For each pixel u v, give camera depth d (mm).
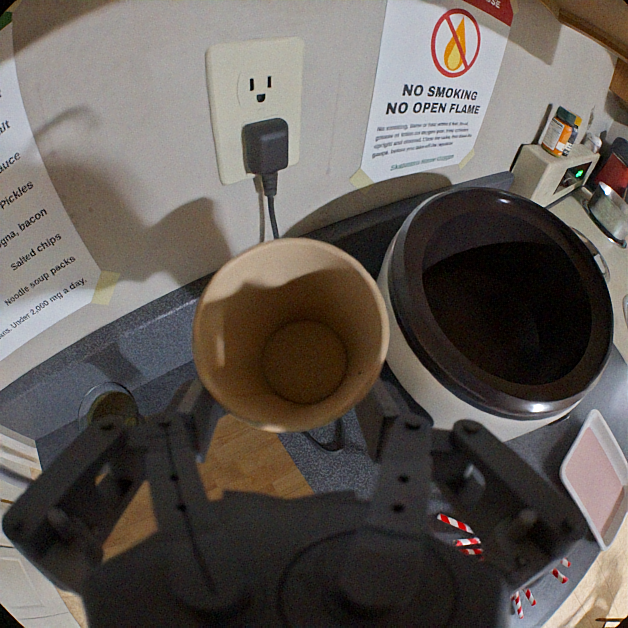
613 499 220
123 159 151
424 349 177
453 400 176
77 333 223
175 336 287
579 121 361
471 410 172
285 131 182
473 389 160
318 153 244
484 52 215
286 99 181
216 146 184
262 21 124
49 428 248
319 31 147
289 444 292
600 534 192
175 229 221
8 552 352
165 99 138
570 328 256
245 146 195
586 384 168
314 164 252
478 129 329
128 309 248
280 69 158
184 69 128
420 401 203
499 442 74
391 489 55
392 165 306
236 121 175
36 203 124
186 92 142
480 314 333
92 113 113
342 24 148
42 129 95
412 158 313
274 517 52
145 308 254
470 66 228
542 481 54
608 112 610
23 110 74
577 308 253
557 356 256
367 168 290
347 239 334
